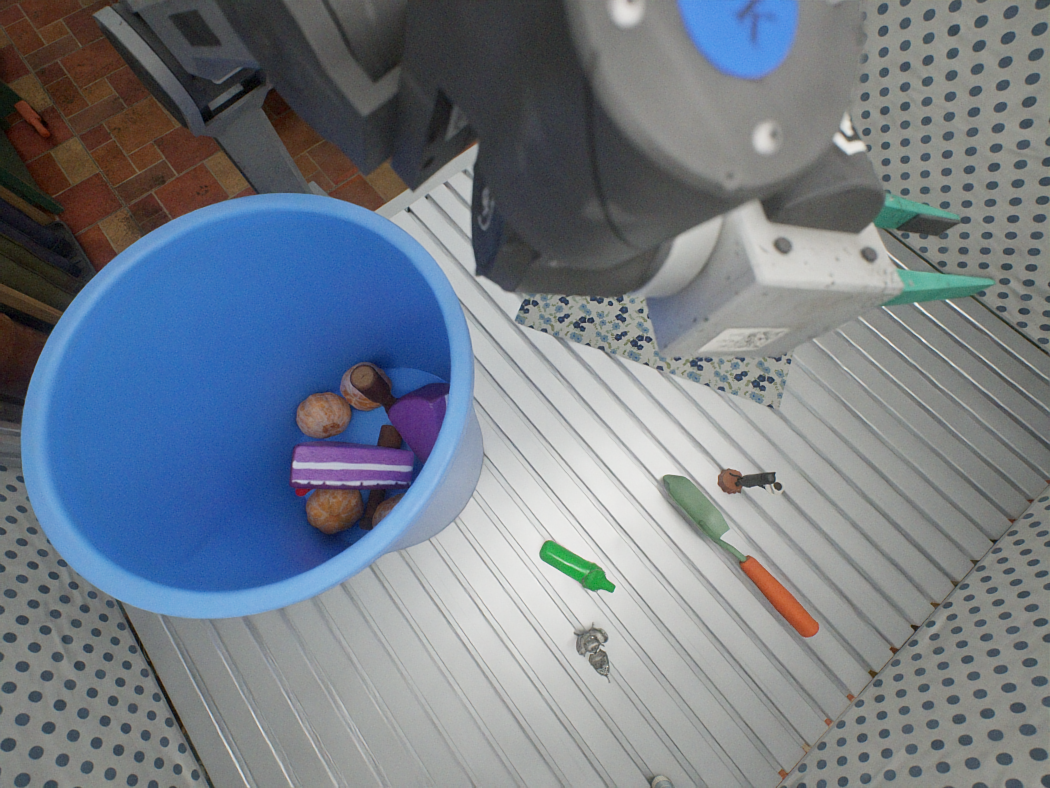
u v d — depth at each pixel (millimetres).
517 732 523
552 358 656
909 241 692
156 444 386
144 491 354
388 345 581
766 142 70
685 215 80
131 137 1789
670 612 556
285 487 566
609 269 143
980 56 513
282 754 531
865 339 654
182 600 264
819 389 634
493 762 516
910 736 444
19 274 1218
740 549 575
